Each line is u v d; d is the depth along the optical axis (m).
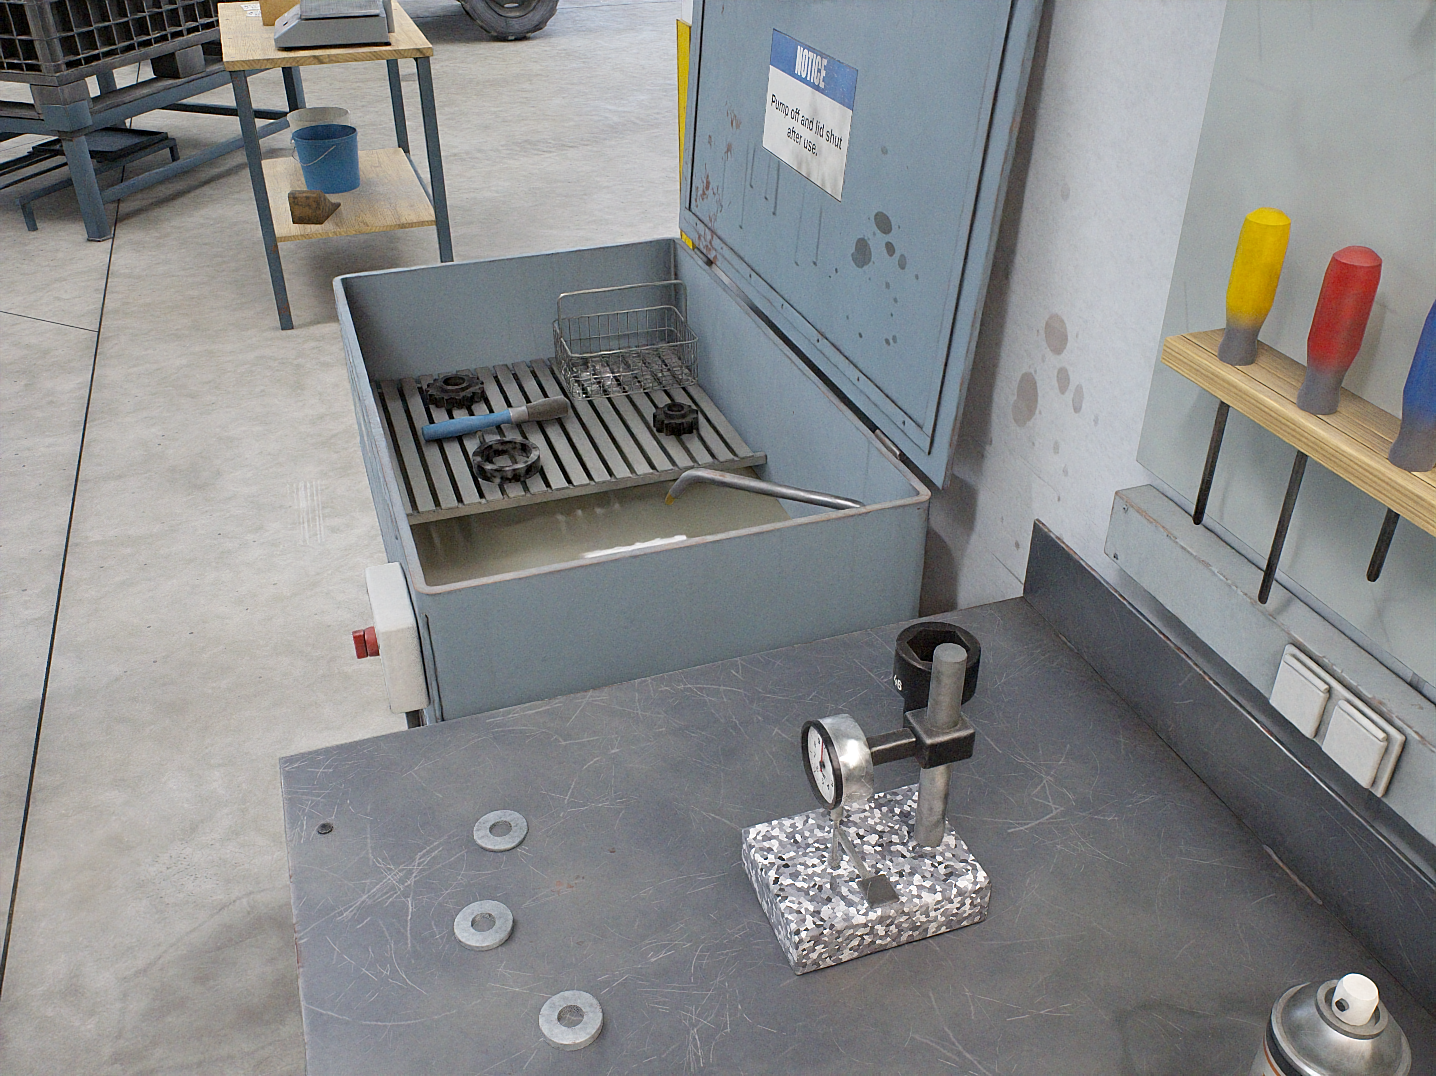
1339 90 0.809
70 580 2.909
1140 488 1.096
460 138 6.109
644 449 1.819
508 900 0.937
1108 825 1.000
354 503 3.198
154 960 2.003
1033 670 1.166
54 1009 1.927
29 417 3.609
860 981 0.875
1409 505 0.739
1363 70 0.789
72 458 3.403
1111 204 1.091
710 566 1.297
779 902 0.884
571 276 2.029
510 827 1.000
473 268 1.969
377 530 3.089
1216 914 0.924
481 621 1.238
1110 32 1.051
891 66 1.345
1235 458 0.964
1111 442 1.154
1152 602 1.139
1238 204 0.912
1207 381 0.886
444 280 1.964
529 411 1.869
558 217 5.099
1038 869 0.961
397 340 1.988
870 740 0.864
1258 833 0.985
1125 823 1.001
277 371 3.866
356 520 3.128
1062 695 1.135
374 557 2.987
